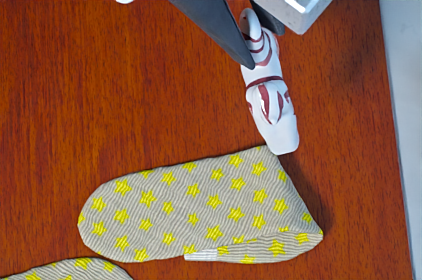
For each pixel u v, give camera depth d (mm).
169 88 676
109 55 679
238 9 691
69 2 687
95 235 647
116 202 652
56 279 639
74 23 683
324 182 666
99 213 650
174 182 655
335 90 681
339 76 683
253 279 649
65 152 662
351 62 686
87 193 657
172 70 679
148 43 682
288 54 685
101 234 647
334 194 664
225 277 648
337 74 684
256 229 643
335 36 690
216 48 684
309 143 671
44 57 677
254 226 644
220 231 648
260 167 653
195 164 659
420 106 684
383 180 668
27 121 666
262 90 559
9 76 672
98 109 670
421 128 681
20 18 682
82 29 683
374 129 676
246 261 649
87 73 675
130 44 682
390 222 661
